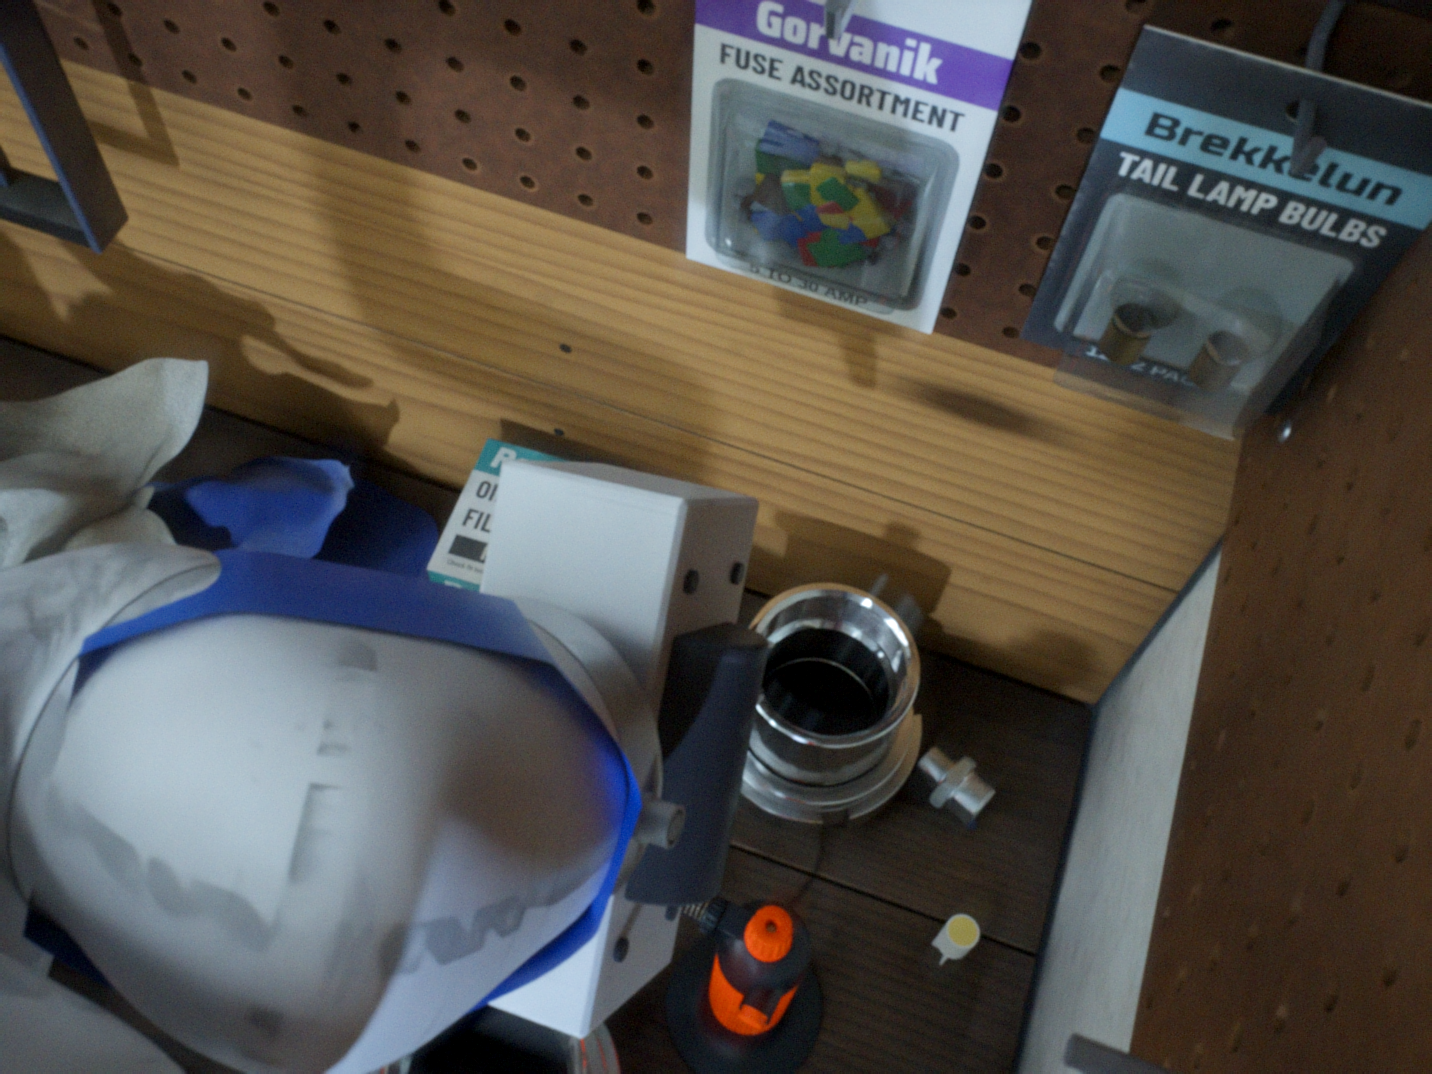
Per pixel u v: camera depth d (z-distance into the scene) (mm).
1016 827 715
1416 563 311
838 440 624
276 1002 210
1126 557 624
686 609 329
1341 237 399
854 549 700
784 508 689
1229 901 361
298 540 709
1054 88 426
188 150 608
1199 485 564
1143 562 623
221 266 679
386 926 212
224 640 231
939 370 559
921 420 591
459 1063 640
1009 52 380
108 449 647
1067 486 595
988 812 719
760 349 588
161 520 636
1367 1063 254
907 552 685
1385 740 295
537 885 244
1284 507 435
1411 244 392
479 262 604
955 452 602
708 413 642
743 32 406
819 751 622
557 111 508
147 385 656
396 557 769
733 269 500
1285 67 354
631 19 460
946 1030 662
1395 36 375
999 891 698
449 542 666
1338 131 366
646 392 645
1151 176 403
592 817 264
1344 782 310
